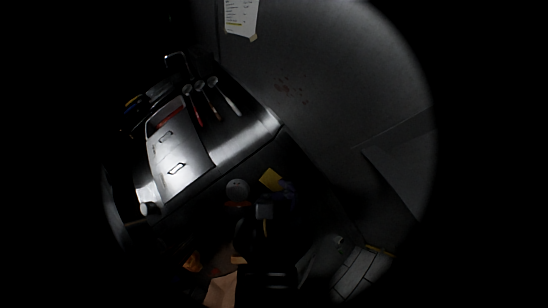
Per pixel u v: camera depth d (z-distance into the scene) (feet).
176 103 1.521
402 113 0.185
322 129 0.765
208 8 0.503
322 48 0.353
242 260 0.747
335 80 0.439
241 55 0.912
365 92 0.324
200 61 1.333
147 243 0.652
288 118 1.049
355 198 0.731
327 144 0.801
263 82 0.986
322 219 1.122
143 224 0.807
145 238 0.674
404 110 0.170
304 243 0.265
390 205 0.345
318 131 0.815
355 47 0.216
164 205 0.833
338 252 0.881
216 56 1.356
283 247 0.239
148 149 1.003
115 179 1.582
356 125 0.482
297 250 0.245
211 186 1.096
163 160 1.028
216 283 0.469
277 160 1.338
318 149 0.933
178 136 1.192
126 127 2.597
